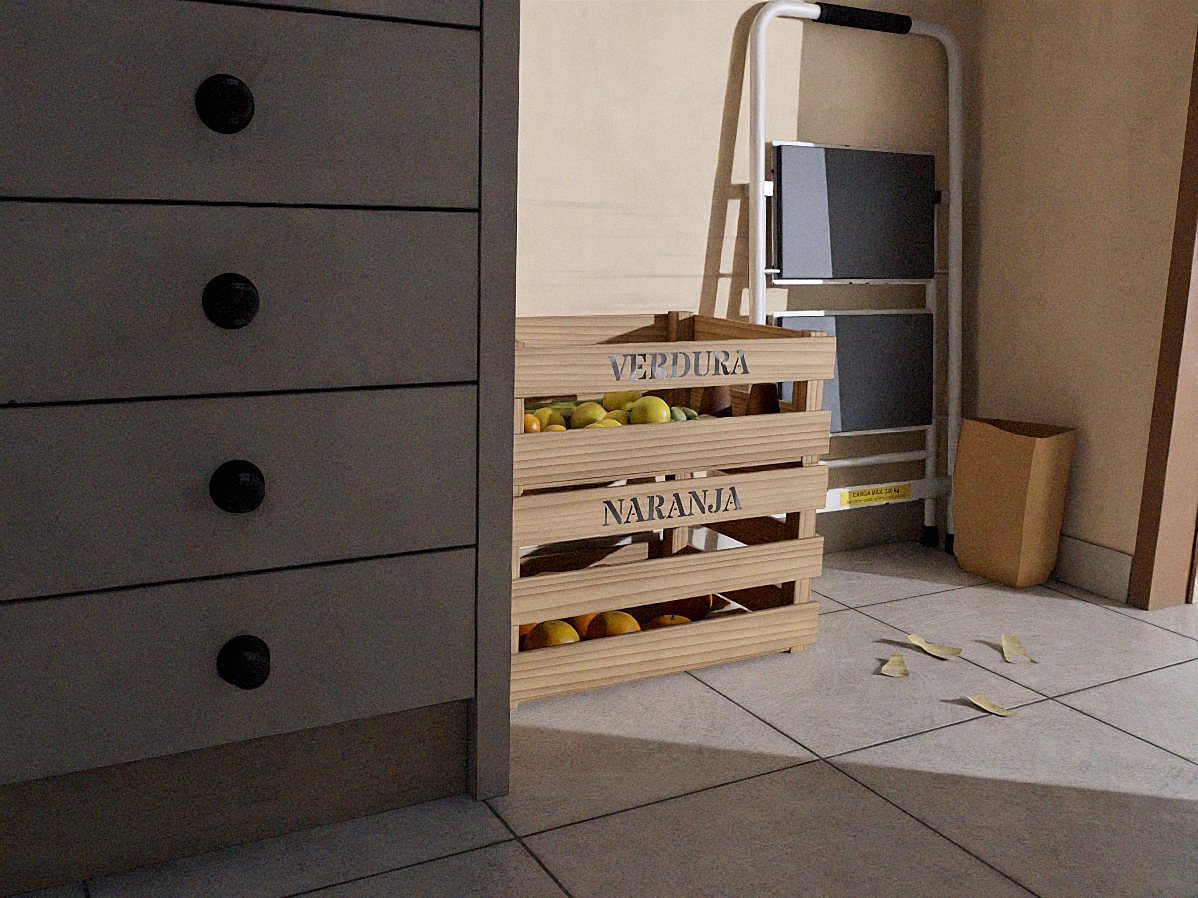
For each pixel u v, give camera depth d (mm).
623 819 1056
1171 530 1662
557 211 1574
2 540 838
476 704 1060
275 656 957
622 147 1604
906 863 994
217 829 981
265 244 890
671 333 1655
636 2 1573
